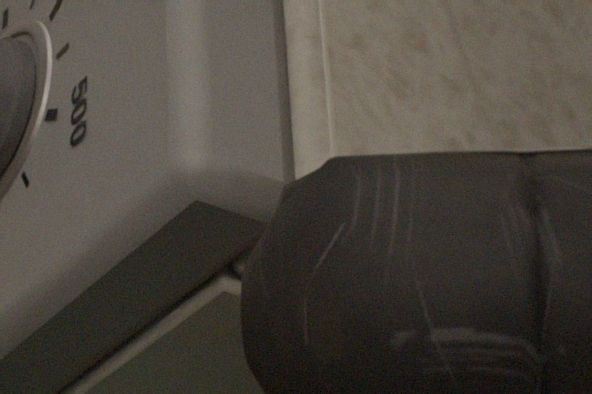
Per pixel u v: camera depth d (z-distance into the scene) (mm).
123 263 320
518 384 85
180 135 302
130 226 311
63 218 334
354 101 329
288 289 90
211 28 317
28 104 366
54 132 352
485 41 364
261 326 92
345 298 88
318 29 334
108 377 362
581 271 84
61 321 340
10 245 354
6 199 364
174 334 344
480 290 85
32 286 338
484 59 360
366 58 338
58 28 368
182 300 338
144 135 313
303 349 90
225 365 356
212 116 304
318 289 89
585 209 86
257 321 93
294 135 320
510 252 86
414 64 346
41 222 343
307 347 89
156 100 313
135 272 323
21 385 366
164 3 323
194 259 318
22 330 345
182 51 313
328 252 89
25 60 370
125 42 334
